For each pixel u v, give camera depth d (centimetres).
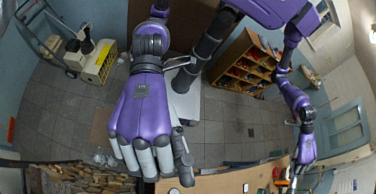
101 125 100.3
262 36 111.8
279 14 39.7
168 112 22.8
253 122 180.8
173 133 22.5
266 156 161.3
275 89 197.0
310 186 61.5
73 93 98.0
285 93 62.1
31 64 64.8
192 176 18.1
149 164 18.5
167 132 19.7
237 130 161.7
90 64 96.5
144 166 18.3
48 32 84.0
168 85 119.6
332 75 146.2
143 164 18.2
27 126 47.8
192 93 126.2
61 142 71.2
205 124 147.5
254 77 169.4
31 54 60.6
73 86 100.6
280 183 46.2
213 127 149.8
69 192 23.0
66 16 81.9
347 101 102.8
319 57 128.3
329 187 36.3
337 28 71.5
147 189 90.7
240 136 159.2
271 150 171.1
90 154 83.2
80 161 67.7
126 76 134.7
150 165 18.6
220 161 132.2
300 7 32.0
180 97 118.9
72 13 82.2
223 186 42.0
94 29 112.7
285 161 62.0
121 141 17.9
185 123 125.6
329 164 103.8
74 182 31.8
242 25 115.2
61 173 32.8
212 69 178.5
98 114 103.2
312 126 38.7
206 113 154.9
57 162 38.3
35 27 52.4
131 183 62.9
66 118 84.2
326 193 32.1
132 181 67.8
